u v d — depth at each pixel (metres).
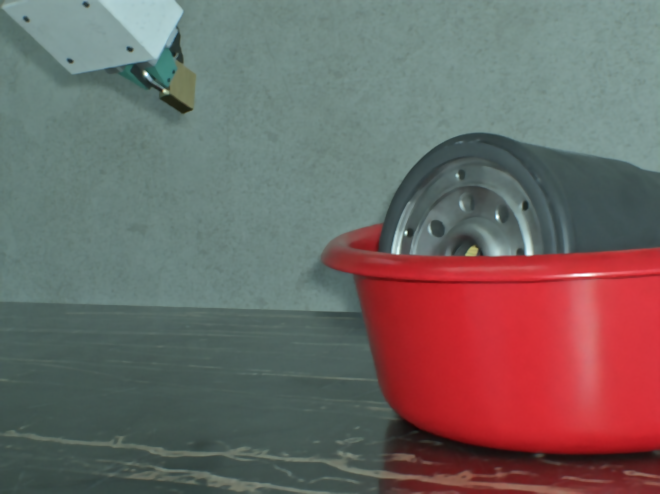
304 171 1.516
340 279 1.510
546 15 1.307
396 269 0.703
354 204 1.482
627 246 0.715
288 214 1.540
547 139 1.328
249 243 1.582
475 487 0.668
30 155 1.787
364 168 1.466
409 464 0.722
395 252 0.807
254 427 0.844
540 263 0.649
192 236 1.635
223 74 1.564
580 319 0.668
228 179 1.586
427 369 0.737
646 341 0.667
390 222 0.803
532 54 1.323
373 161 1.457
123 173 1.688
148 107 1.644
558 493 0.645
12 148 1.806
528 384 0.690
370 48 1.436
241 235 1.588
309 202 1.519
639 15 1.251
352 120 1.465
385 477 0.700
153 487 0.719
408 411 0.773
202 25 1.571
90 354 1.193
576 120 1.306
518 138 1.347
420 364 0.741
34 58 1.752
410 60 1.409
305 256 1.535
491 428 0.713
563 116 1.314
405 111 1.422
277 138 1.532
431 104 1.402
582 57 1.292
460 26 1.366
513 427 0.704
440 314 0.712
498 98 1.354
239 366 1.069
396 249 0.807
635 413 0.680
